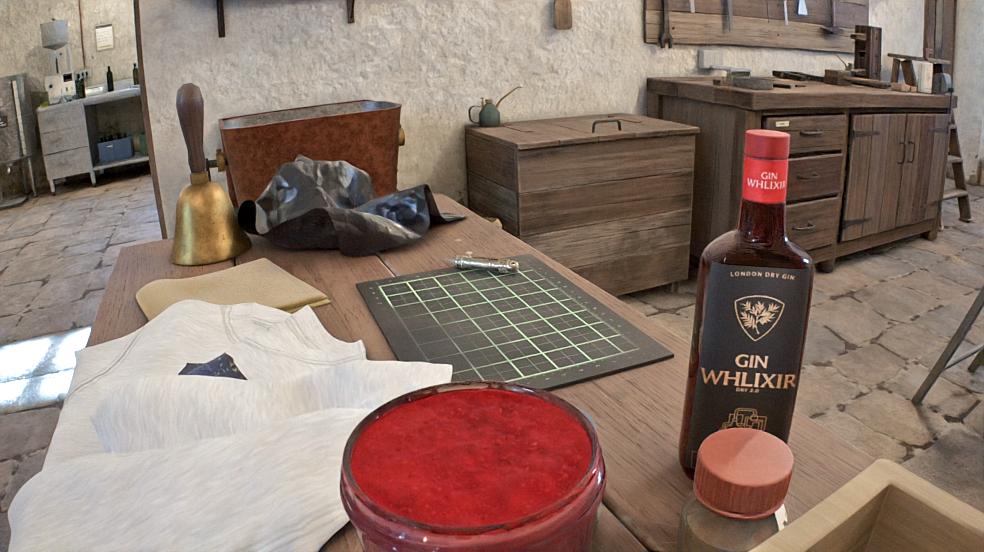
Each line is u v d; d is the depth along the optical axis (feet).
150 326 1.609
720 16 9.561
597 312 1.699
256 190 6.023
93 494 0.929
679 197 8.320
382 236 2.186
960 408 5.645
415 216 2.349
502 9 8.201
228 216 2.266
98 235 13.059
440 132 8.410
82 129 17.719
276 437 0.992
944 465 4.861
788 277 0.886
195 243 2.194
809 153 8.360
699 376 0.980
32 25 17.513
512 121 8.783
